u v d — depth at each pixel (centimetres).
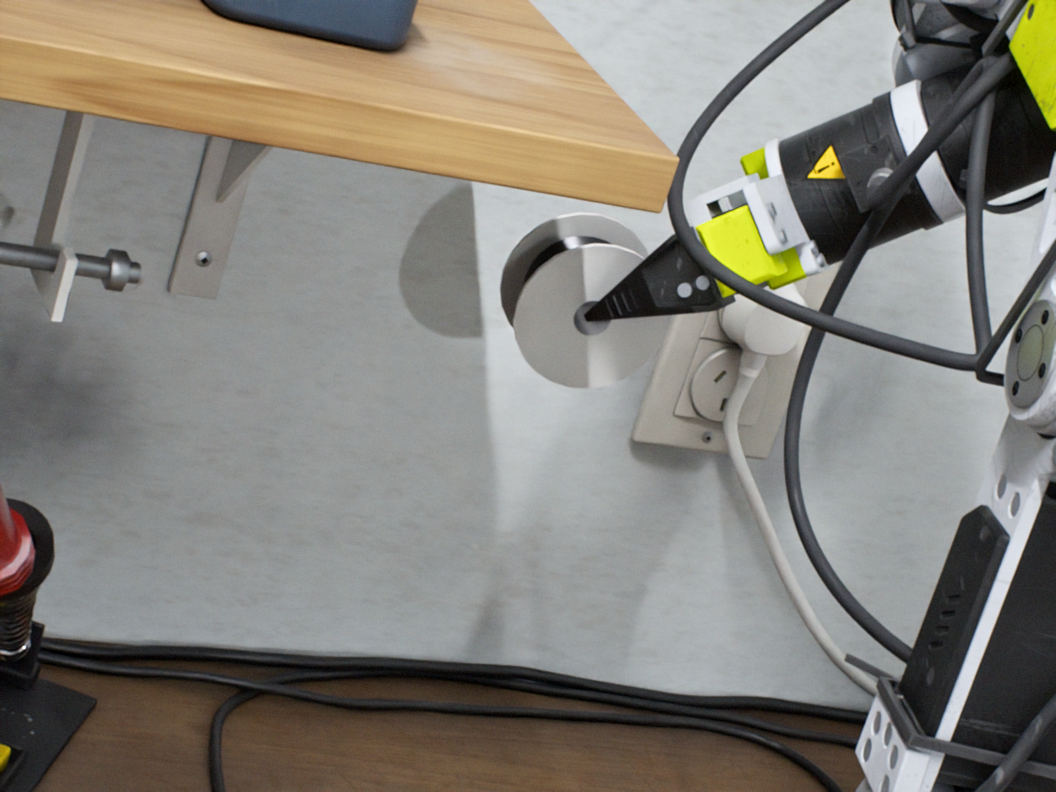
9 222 123.0
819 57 132.1
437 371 133.3
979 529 97.7
